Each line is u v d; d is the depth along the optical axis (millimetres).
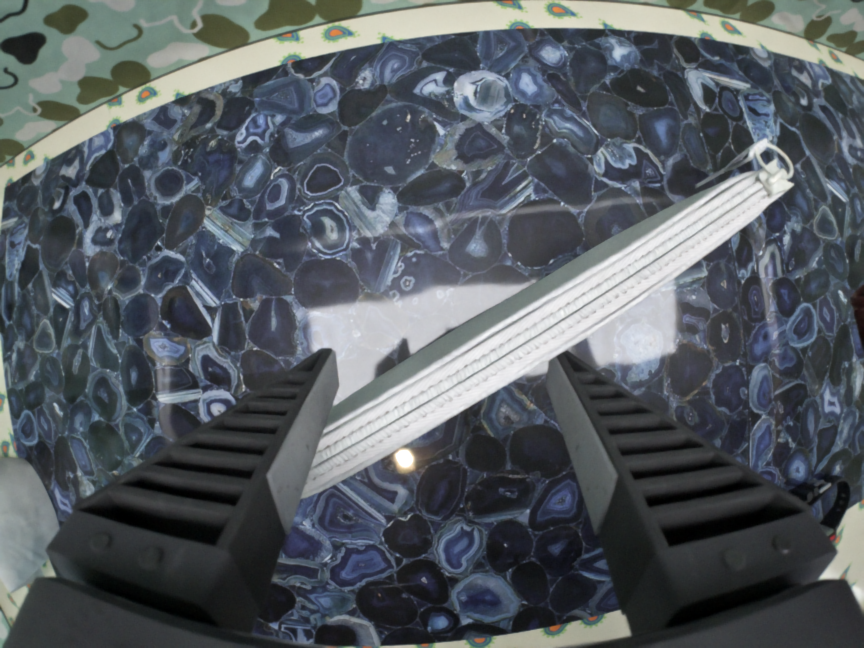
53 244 276
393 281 268
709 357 262
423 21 271
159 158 274
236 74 274
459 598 264
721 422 261
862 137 259
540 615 263
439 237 268
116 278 274
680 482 75
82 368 274
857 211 259
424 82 269
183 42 244
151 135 274
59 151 278
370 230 269
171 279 272
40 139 277
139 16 197
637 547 67
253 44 274
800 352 260
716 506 67
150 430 271
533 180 267
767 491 67
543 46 268
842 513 233
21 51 163
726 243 263
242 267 271
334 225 270
